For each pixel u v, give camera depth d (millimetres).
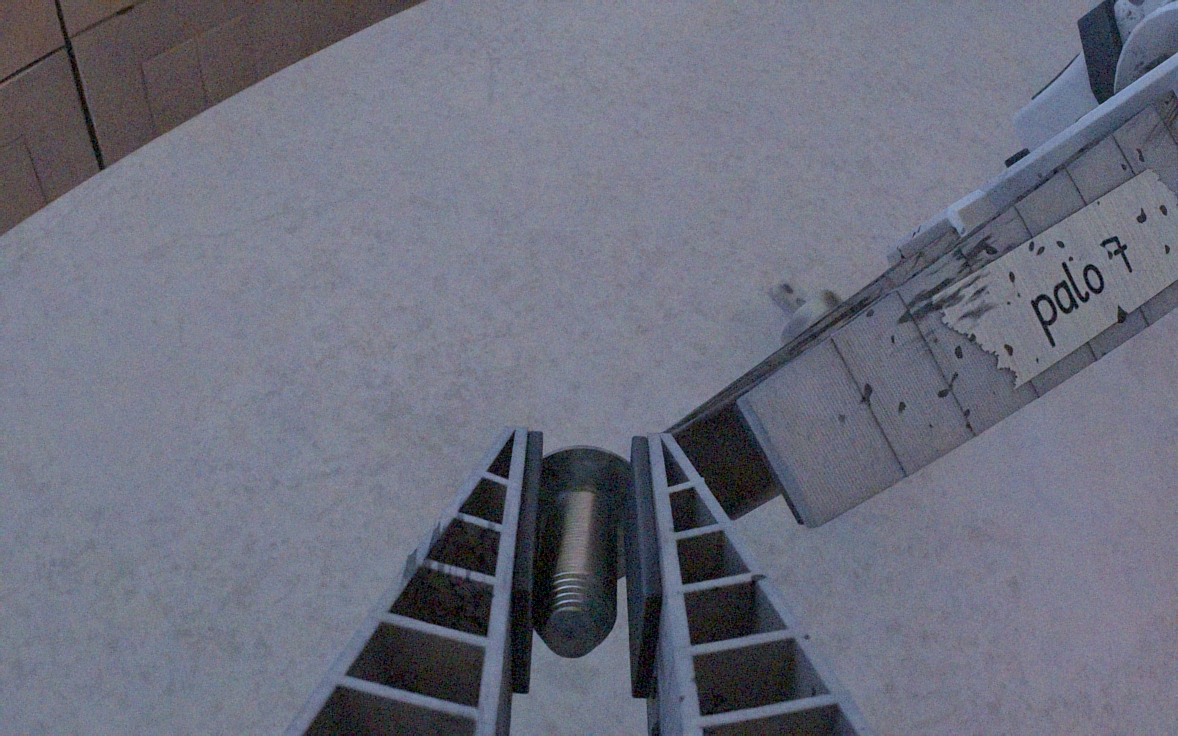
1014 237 105
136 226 369
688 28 497
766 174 430
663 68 471
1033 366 103
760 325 375
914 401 103
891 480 103
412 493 314
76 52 561
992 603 313
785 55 494
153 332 339
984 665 298
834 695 80
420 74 446
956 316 104
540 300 369
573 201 404
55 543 283
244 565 290
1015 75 525
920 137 467
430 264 374
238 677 268
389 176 401
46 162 597
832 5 537
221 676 267
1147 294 104
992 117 491
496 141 422
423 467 320
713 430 145
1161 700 294
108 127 626
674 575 96
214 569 288
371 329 352
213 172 392
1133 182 105
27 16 508
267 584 288
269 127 413
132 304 345
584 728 274
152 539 290
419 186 399
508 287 371
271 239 372
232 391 328
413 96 435
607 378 351
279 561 293
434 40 465
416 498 313
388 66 448
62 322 336
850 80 488
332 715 77
